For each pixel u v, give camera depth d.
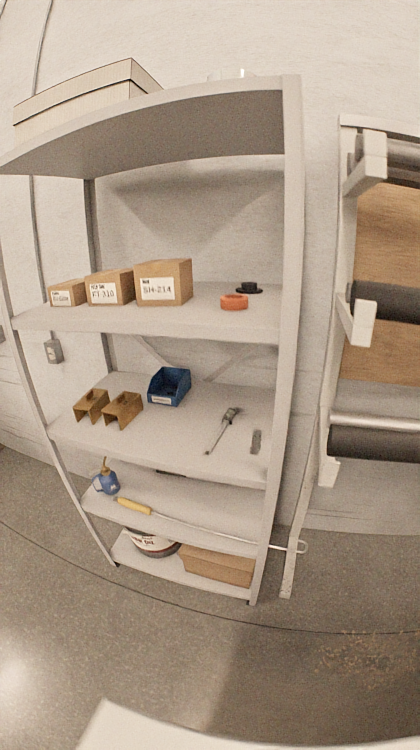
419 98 0.500
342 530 1.426
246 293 0.754
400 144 0.360
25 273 1.180
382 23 0.363
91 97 0.412
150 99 0.347
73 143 0.462
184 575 1.165
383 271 0.765
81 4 0.434
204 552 1.085
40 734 0.373
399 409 1.023
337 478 1.258
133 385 1.104
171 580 1.156
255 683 0.755
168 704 0.658
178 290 0.631
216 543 0.899
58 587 1.103
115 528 1.485
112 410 0.847
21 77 0.670
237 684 0.754
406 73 0.462
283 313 0.476
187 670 0.812
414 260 0.720
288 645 0.906
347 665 0.771
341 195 0.675
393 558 1.228
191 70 0.631
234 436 0.832
